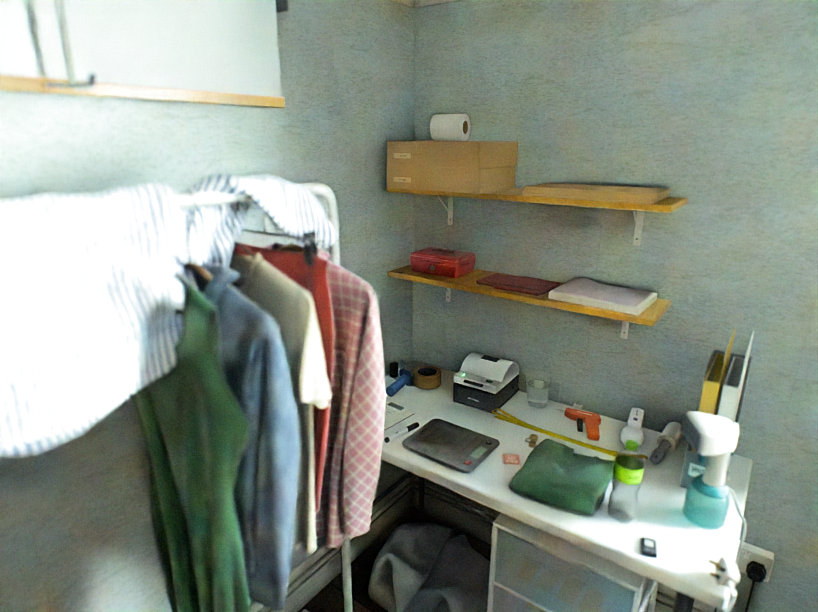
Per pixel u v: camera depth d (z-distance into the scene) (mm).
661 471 1451
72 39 958
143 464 1308
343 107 1640
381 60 1741
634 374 1682
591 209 1637
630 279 1619
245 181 1003
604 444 1579
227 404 889
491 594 1527
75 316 779
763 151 1347
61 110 1029
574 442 1587
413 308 2157
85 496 1205
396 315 2075
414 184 1693
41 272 745
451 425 1639
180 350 906
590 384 1779
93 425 1190
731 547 1180
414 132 1950
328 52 1551
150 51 1072
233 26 1210
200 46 1155
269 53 1301
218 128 1308
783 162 1328
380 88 1761
